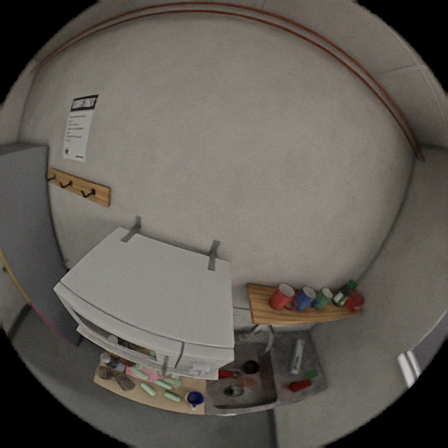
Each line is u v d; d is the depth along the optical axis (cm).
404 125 31.0
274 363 62.0
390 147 38.2
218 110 38.0
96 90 29.6
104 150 40.4
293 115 38.1
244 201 49.3
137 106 35.6
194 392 33.5
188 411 25.0
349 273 66.5
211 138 41.4
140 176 45.2
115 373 29.8
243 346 76.1
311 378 46.8
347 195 48.3
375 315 45.5
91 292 22.3
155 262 40.9
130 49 23.8
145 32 20.4
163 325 24.5
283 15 16.1
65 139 35.4
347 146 40.9
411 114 20.9
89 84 27.2
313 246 57.1
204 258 51.2
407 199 45.2
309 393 36.4
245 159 44.1
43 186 38.7
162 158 43.3
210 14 19.0
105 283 26.6
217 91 35.4
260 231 53.7
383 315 40.0
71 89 25.1
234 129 40.4
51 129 31.0
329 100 34.5
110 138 39.0
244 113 38.4
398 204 49.6
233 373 61.7
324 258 60.2
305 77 31.8
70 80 22.2
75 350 49.8
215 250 56.2
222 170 45.3
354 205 50.0
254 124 39.8
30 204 30.5
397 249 47.9
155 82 32.6
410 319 20.5
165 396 30.0
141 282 32.4
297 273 62.9
